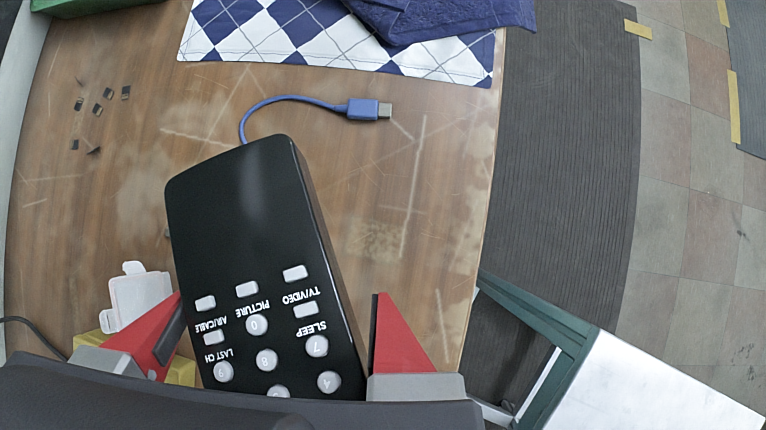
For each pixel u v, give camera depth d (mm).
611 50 1011
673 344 973
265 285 103
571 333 362
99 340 288
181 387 57
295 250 105
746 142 945
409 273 293
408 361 83
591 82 1017
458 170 291
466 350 1041
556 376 339
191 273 107
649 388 296
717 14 961
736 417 279
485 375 1035
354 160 299
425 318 292
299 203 109
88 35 331
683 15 980
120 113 323
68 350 326
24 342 334
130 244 318
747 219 946
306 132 303
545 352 1018
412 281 293
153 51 321
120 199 320
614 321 998
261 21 308
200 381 309
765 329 922
